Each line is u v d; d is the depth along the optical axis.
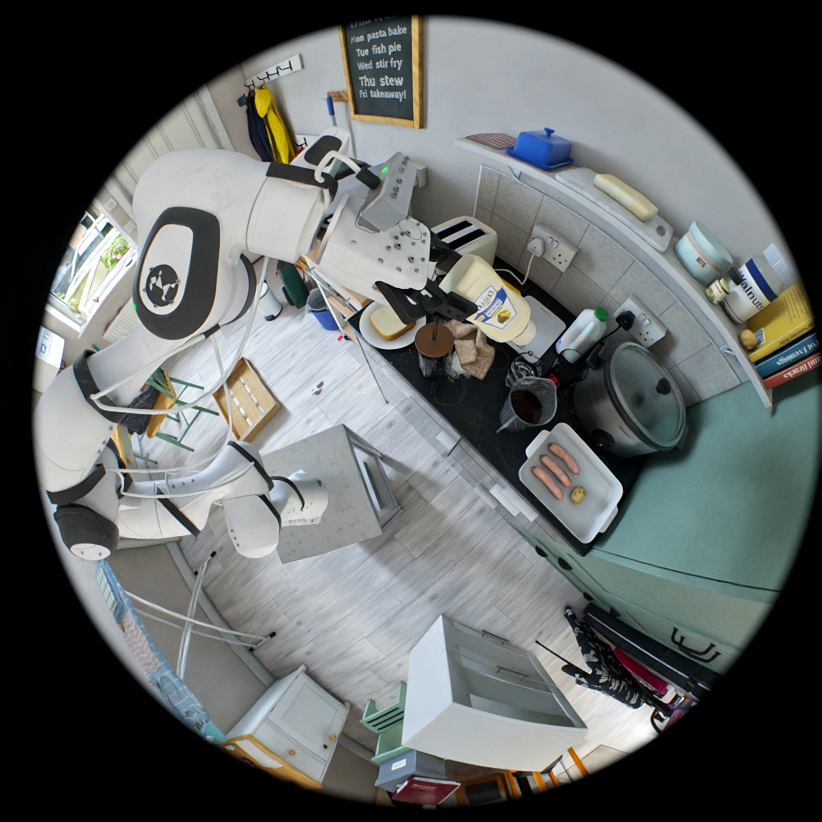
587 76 0.169
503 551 1.384
